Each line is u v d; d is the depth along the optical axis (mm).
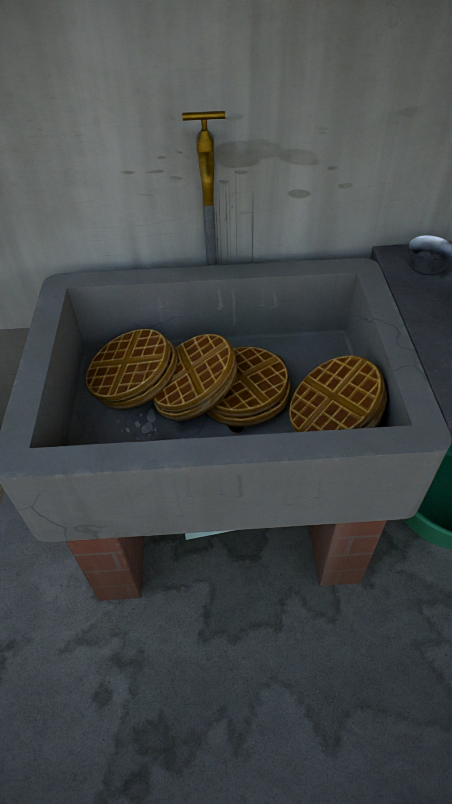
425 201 1023
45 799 995
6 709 1095
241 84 850
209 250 1038
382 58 834
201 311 1076
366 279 1013
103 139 901
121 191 971
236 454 750
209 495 799
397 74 853
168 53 811
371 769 1016
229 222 1032
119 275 1036
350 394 885
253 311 1084
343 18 791
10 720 1082
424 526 1243
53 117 870
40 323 946
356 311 1046
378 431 773
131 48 804
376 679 1119
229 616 1210
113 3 761
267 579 1265
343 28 801
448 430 771
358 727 1062
